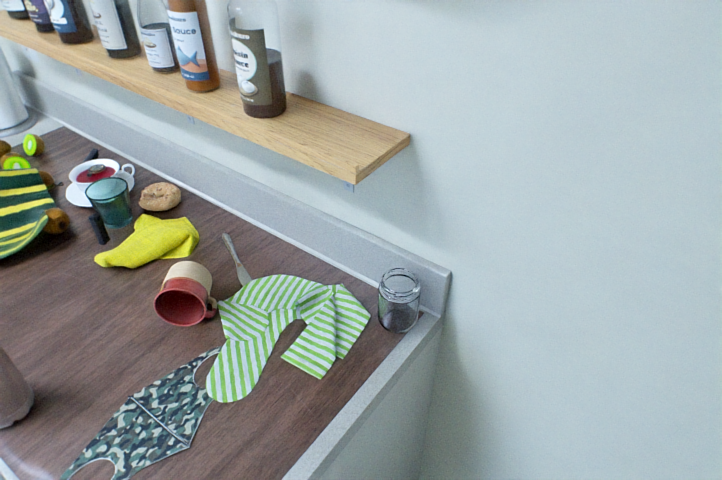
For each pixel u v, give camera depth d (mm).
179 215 1172
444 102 728
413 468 1273
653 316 709
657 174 607
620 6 541
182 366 860
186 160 1196
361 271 1019
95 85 1310
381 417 893
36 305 964
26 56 1450
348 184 931
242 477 722
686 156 578
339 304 960
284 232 1110
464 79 691
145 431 772
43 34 1111
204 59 857
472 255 848
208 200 1217
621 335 756
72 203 1205
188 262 935
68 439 764
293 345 892
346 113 839
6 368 735
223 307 939
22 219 1135
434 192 826
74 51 1038
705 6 499
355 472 894
